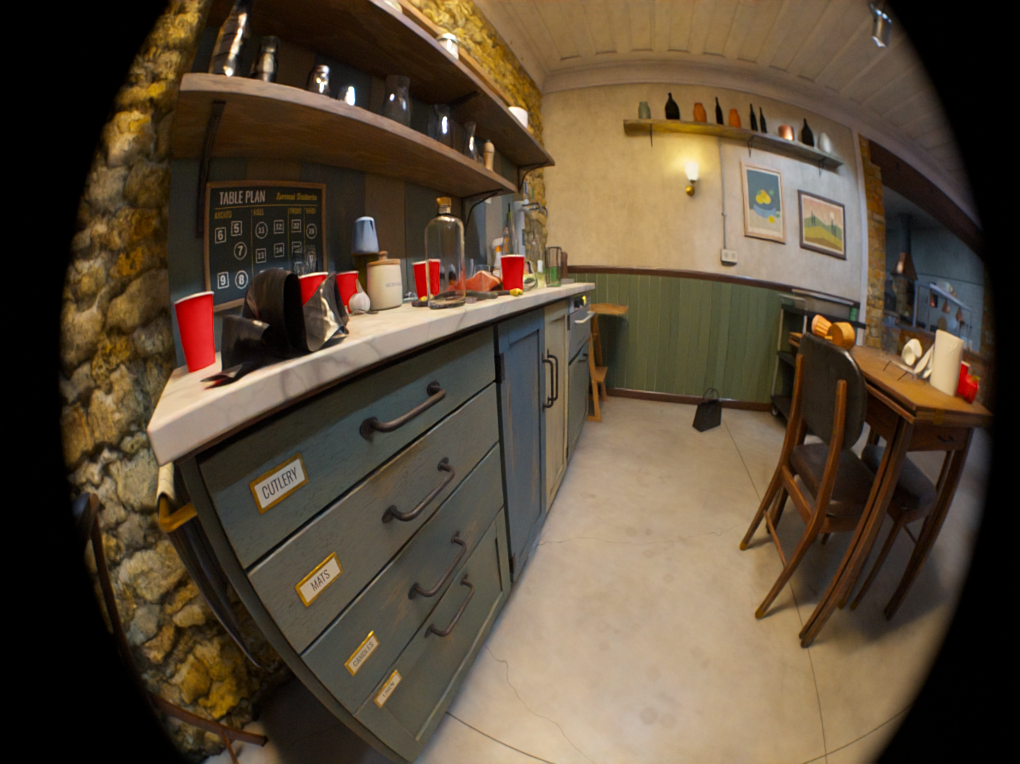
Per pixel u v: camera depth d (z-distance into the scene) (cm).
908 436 23.2
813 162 133.5
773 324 189.9
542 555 112.4
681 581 90.0
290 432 22.9
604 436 201.4
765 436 172.0
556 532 124.1
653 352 243.0
